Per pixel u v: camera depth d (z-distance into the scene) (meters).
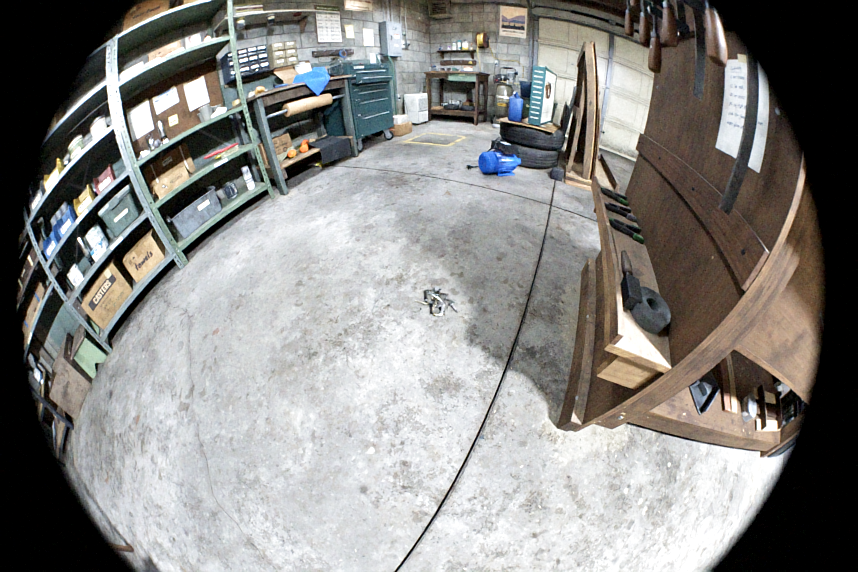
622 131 2.529
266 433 0.568
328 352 0.772
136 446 0.380
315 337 0.814
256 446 0.534
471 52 2.803
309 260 1.112
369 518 0.426
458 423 0.605
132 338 0.763
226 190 1.471
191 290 1.018
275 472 0.488
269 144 1.390
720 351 0.198
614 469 0.432
